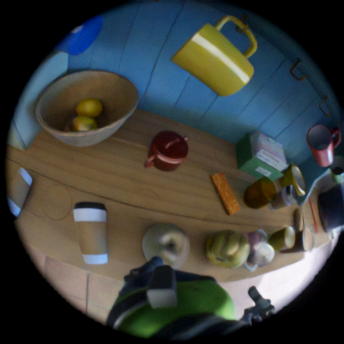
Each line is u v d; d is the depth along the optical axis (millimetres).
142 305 59
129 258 255
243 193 453
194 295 73
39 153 266
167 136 369
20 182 179
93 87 351
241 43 256
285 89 331
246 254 259
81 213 209
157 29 247
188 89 392
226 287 1060
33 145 264
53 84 246
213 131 516
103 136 280
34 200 217
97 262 192
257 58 280
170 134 377
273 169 463
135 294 68
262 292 1111
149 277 118
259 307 136
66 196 260
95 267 217
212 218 370
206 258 310
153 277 78
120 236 271
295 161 592
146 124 440
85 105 317
